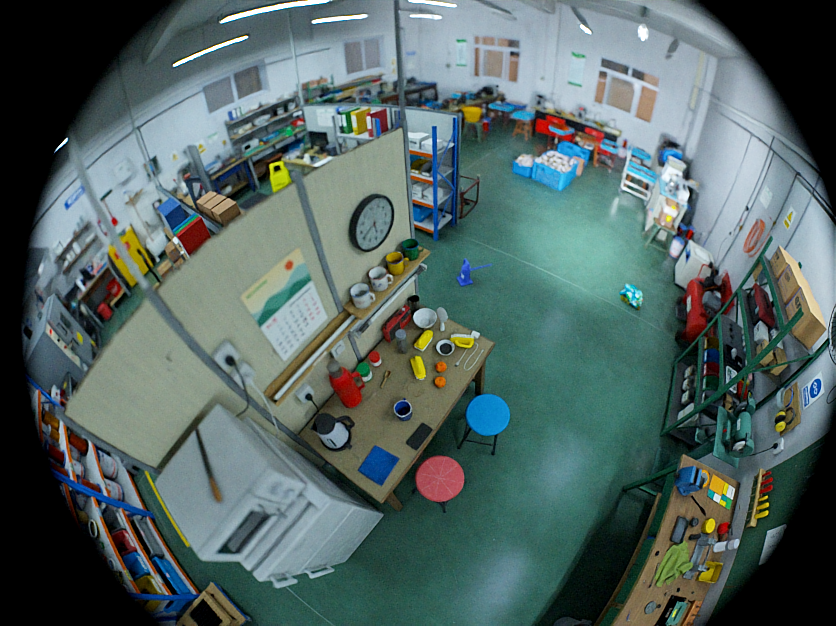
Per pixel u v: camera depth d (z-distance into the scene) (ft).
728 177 8.978
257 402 4.036
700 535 3.061
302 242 3.646
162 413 2.514
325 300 4.544
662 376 8.276
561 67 18.025
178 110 10.162
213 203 6.279
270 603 4.426
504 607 4.703
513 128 22.158
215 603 3.544
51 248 5.886
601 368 8.633
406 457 5.013
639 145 18.941
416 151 9.704
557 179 14.931
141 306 1.992
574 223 13.305
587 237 12.656
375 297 5.084
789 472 2.024
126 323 1.869
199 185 6.585
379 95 21.587
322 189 3.505
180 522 1.946
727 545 2.466
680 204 10.666
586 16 13.087
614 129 17.244
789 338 3.567
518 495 6.545
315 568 3.804
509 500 6.482
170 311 2.337
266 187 16.624
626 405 7.803
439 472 5.603
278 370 4.220
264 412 4.224
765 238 5.452
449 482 5.470
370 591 5.036
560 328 9.609
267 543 2.649
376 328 6.255
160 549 4.238
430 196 11.021
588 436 7.353
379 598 4.926
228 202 6.174
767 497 2.277
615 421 7.535
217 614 3.308
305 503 3.048
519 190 15.071
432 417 5.477
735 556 2.174
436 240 12.331
